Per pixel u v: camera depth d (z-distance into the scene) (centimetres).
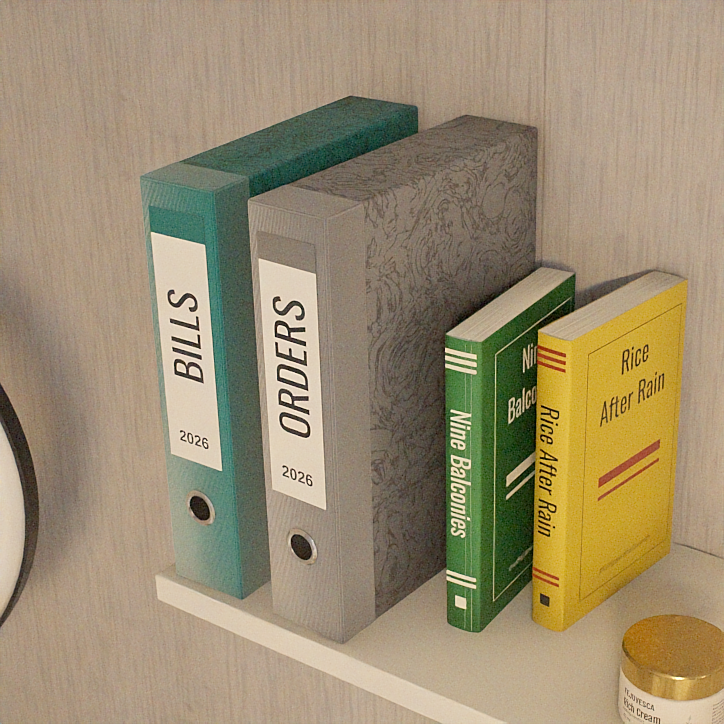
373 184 79.2
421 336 83.7
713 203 84.4
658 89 83.9
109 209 115.1
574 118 87.8
